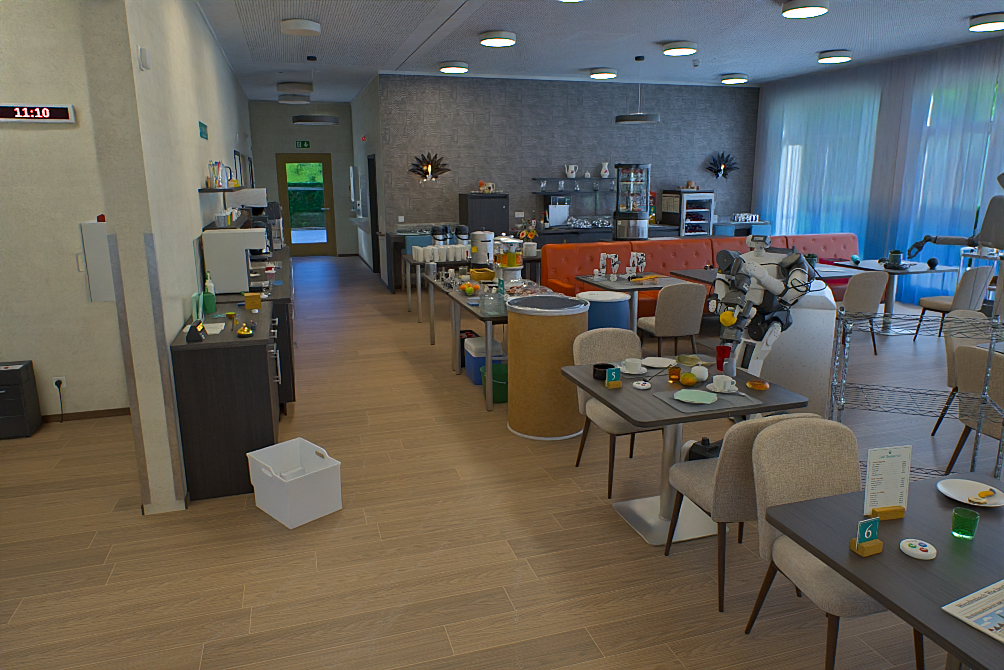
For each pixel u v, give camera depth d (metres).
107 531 3.507
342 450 4.520
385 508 3.730
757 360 3.810
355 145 14.298
